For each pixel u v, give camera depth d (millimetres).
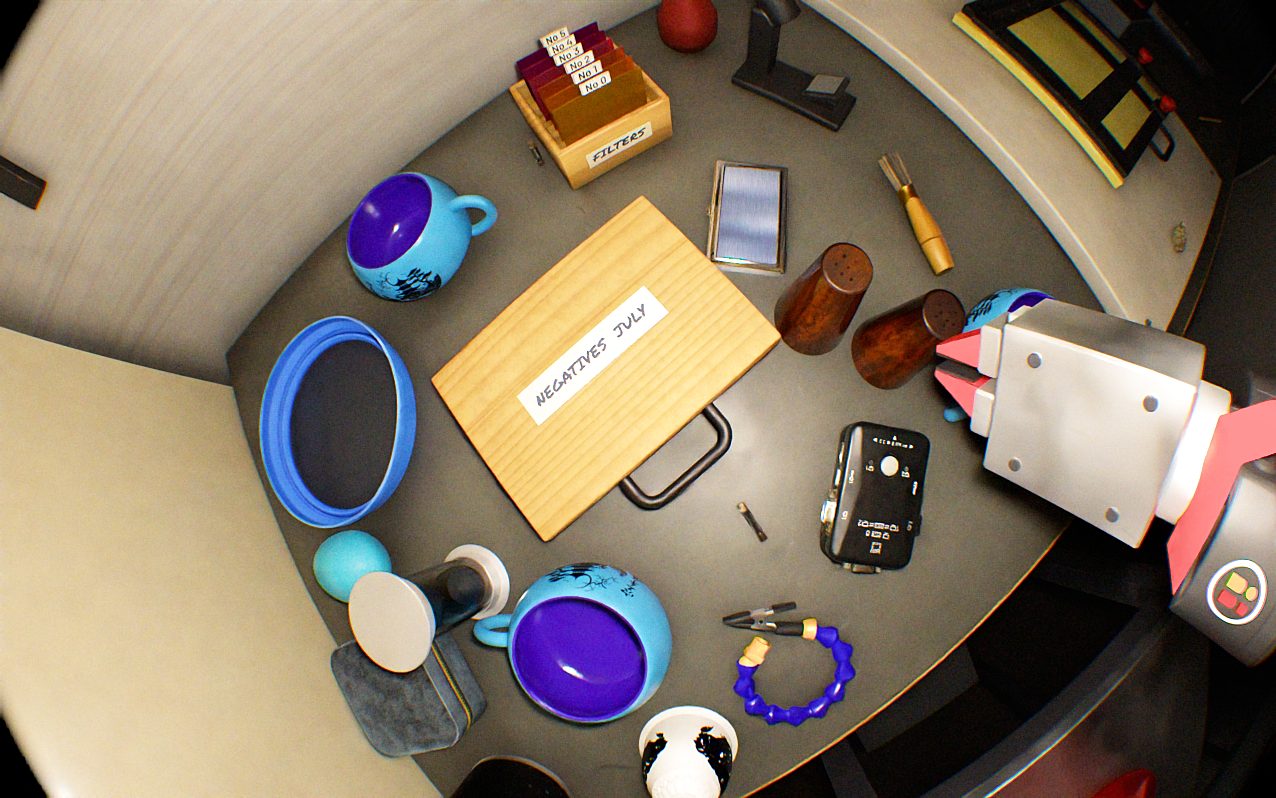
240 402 382
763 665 293
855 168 342
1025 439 155
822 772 1017
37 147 86
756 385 325
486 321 356
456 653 310
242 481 366
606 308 298
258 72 215
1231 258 630
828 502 289
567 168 334
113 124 142
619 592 261
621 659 299
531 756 298
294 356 356
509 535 328
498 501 333
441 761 303
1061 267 307
